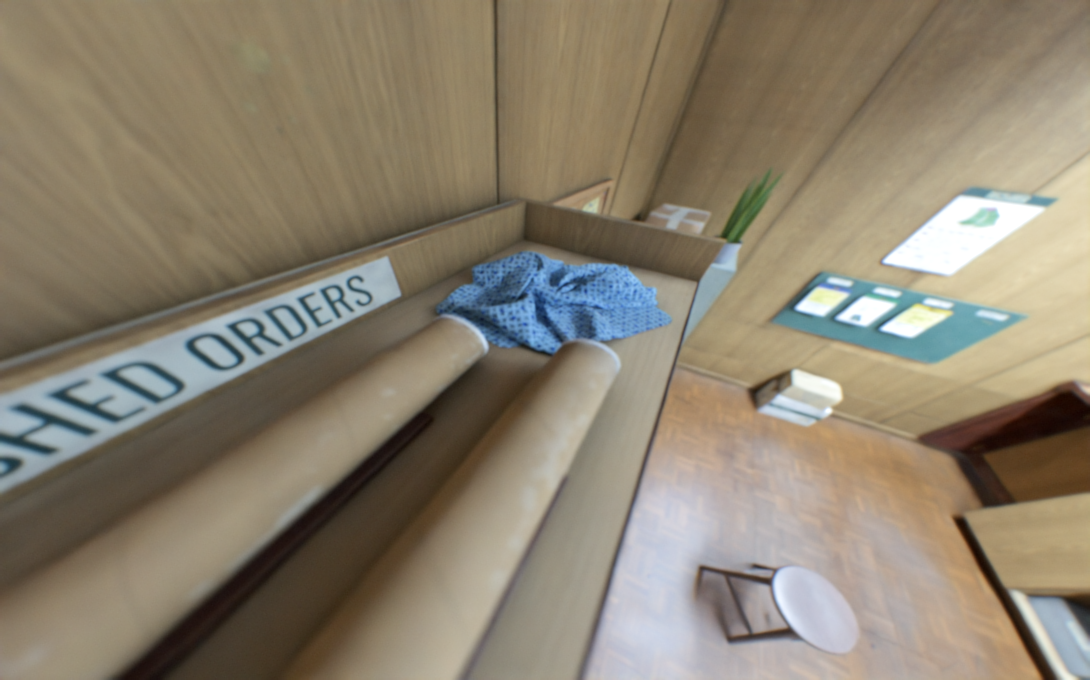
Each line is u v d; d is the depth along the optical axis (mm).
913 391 2045
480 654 138
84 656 106
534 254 387
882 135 1308
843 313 1839
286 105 226
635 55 720
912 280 1622
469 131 389
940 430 2136
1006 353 1684
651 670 1234
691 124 1536
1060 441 1755
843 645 1037
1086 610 1354
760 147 1493
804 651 1321
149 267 204
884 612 1456
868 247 1598
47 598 107
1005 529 1611
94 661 108
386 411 195
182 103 185
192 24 175
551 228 538
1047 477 1733
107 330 188
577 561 176
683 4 840
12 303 166
